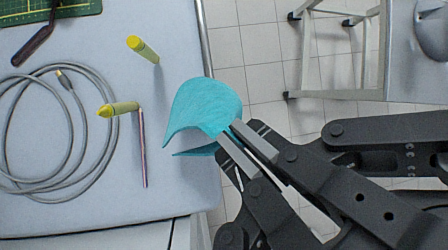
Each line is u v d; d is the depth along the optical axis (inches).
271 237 2.96
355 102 54.32
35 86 13.37
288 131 52.52
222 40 49.35
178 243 13.24
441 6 20.64
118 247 13.20
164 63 14.35
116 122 13.97
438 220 2.10
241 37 49.84
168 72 14.41
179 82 14.54
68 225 14.10
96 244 13.65
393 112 55.93
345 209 2.71
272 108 51.70
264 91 51.23
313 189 3.26
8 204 13.47
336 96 32.41
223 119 5.79
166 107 14.52
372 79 54.59
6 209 13.47
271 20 50.49
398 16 22.94
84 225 14.24
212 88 9.28
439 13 20.95
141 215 14.70
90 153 14.06
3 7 12.64
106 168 14.25
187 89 11.41
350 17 49.74
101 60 13.83
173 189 14.88
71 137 13.67
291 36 51.30
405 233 2.26
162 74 14.37
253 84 50.80
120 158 14.33
